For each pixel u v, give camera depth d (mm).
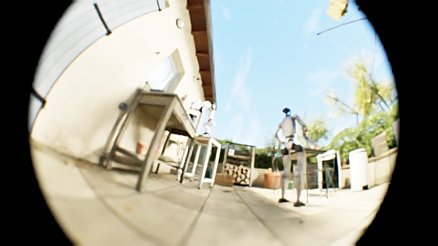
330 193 901
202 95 3480
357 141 1093
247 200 969
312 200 771
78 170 256
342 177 1140
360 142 1021
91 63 377
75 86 305
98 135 554
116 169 687
